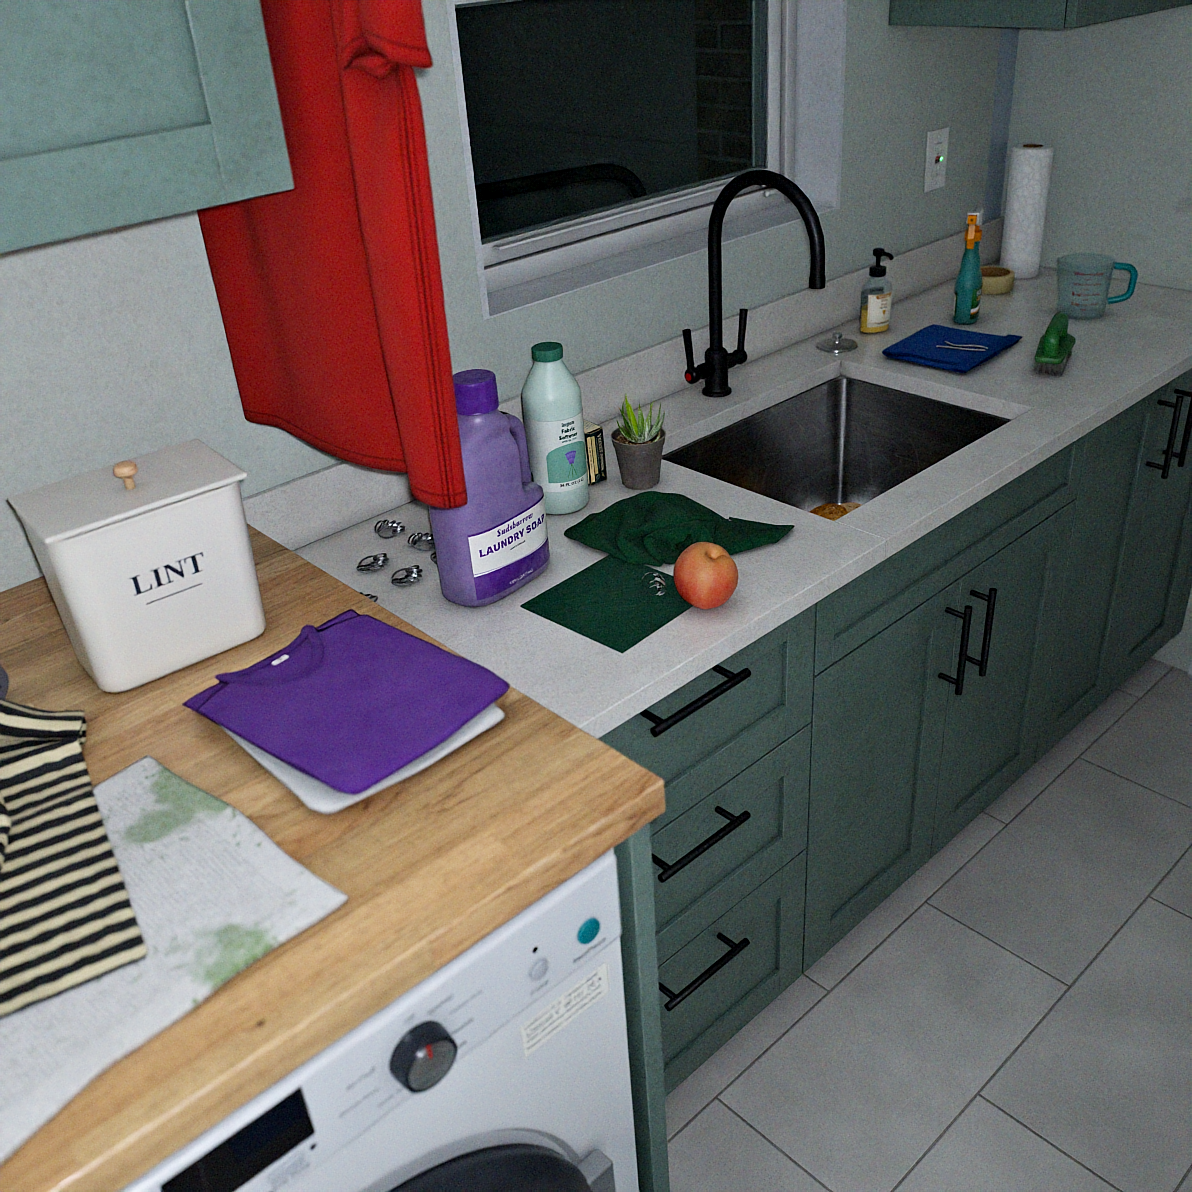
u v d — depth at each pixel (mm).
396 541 1667
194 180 1028
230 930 892
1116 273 2557
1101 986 2019
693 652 1369
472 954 956
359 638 1213
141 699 1184
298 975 854
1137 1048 1905
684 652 1371
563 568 1566
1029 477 1921
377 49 991
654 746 1442
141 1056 799
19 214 940
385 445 1305
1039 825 2379
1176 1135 1766
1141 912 2159
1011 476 1777
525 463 1512
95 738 1130
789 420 2154
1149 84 2352
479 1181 1018
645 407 2058
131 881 946
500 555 1472
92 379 1400
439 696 1109
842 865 1930
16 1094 773
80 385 1392
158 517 1141
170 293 1430
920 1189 1721
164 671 1212
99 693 1198
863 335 2323
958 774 2119
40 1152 738
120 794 1045
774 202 2303
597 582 1526
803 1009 2021
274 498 1612
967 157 2530
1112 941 2104
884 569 1689
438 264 1110
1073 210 2573
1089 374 2064
